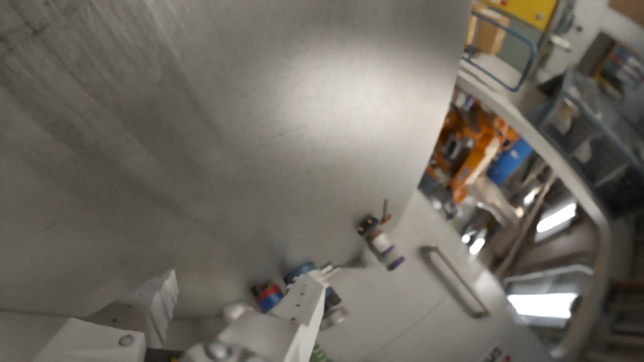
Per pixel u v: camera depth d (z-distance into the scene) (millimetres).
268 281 291
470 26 838
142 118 55
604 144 481
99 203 56
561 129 599
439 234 661
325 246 315
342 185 195
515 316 410
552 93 811
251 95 82
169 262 119
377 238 446
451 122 1908
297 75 88
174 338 177
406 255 651
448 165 2395
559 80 703
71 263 52
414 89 151
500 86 982
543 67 1018
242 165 107
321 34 78
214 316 299
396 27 94
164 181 79
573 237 793
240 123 88
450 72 166
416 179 365
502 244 2168
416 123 198
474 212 6720
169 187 84
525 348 321
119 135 51
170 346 159
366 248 616
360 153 172
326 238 286
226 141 90
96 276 72
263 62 74
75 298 61
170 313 59
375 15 82
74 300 61
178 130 70
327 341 538
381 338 516
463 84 1096
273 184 134
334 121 126
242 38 61
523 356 306
